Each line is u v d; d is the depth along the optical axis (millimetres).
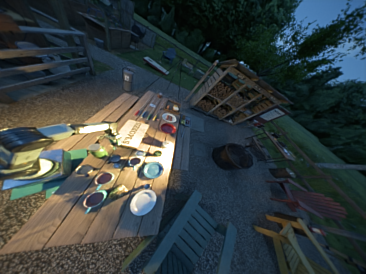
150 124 1281
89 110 1736
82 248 864
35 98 1468
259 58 8180
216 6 17416
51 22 3066
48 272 740
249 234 1602
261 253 1499
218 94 3024
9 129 308
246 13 18395
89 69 2195
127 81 2322
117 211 648
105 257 886
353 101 26714
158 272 671
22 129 326
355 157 16262
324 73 27006
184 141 1757
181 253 939
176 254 926
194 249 981
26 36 1438
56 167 621
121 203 681
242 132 4365
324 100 25331
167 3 18250
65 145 963
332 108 29479
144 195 767
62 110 1531
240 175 2440
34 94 1496
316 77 27918
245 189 2210
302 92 30071
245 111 3557
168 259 820
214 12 17364
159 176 911
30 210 869
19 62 1580
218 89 2774
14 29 1018
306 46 7326
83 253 851
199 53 26845
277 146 2991
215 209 1614
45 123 1325
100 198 647
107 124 597
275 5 17387
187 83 5365
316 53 7576
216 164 2307
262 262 1426
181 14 19708
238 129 4380
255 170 2885
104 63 2925
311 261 1435
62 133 395
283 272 1355
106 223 595
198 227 1080
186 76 6219
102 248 909
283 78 8644
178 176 1693
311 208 2148
